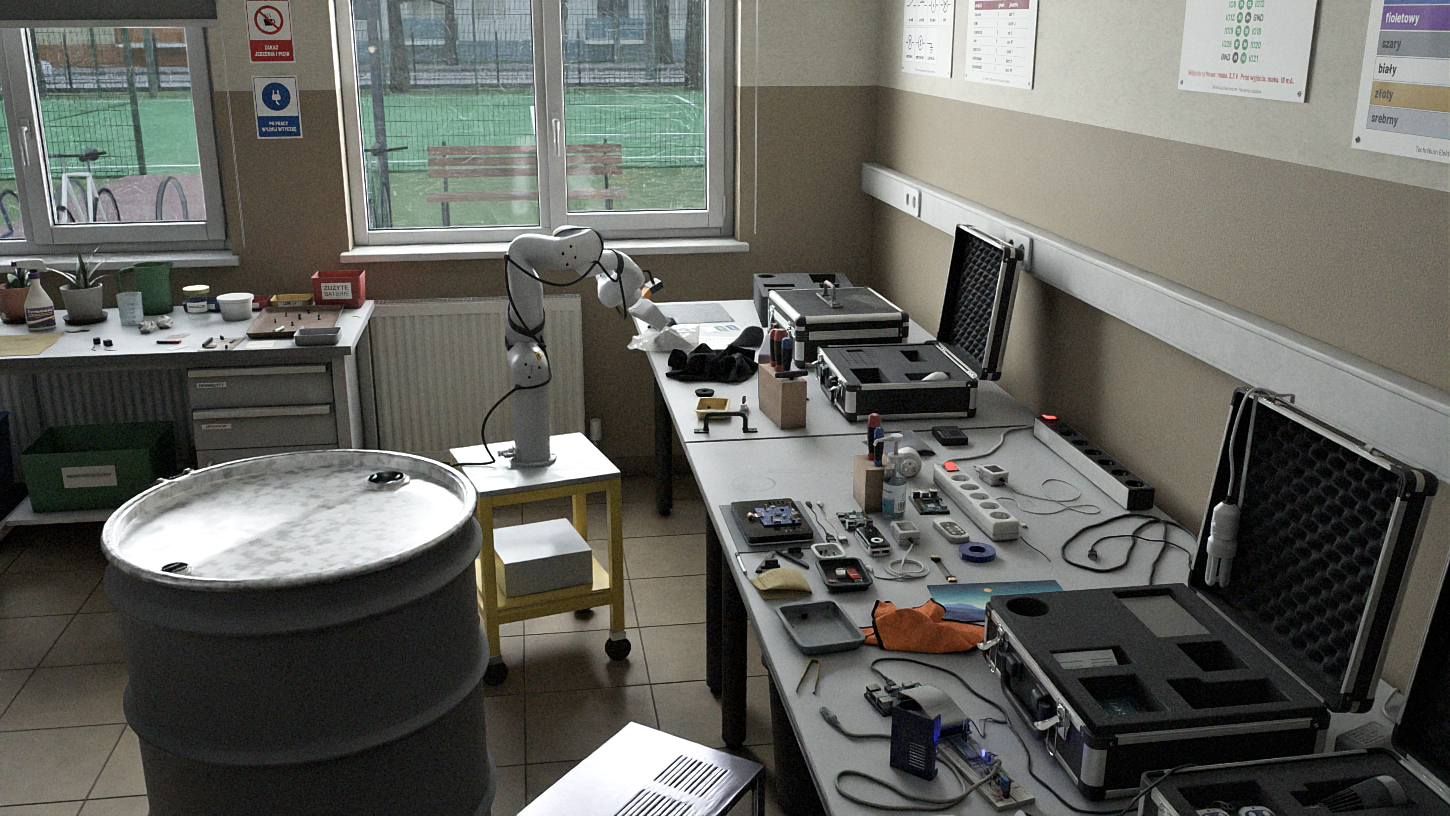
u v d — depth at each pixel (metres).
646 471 4.835
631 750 2.227
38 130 4.277
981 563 2.284
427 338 4.462
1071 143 2.969
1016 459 2.824
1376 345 1.924
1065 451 2.806
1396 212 1.865
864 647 1.979
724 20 4.498
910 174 4.218
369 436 4.420
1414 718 1.519
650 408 4.772
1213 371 2.393
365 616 1.978
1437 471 1.726
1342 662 1.645
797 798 2.747
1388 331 1.895
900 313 3.560
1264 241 2.207
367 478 2.385
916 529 2.365
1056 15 3.018
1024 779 1.634
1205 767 1.490
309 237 4.397
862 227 4.691
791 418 3.027
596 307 4.626
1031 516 2.500
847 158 4.606
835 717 1.766
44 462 3.934
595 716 3.171
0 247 4.366
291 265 4.415
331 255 4.426
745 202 4.597
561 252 3.168
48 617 3.686
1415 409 1.765
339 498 2.314
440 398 4.533
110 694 3.266
